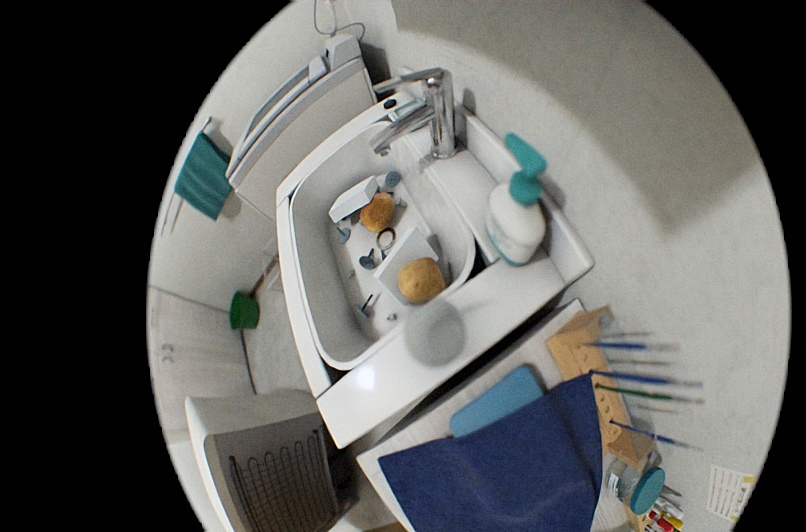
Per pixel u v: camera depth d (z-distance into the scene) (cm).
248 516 16.6
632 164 11.2
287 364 104.0
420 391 27.5
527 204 19.5
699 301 9.8
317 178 36.2
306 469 54.4
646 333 18.7
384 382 27.7
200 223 32.0
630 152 10.6
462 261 33.4
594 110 11.0
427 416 27.1
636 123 8.3
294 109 27.1
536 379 27.6
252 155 25.6
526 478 23.0
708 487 7.3
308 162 34.3
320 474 61.8
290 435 52.3
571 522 20.9
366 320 42.5
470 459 23.6
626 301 20.4
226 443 21.2
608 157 13.1
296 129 33.0
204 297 57.9
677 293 12.3
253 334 106.7
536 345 28.3
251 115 27.8
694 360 11.7
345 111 40.9
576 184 19.1
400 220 45.6
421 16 13.8
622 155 11.6
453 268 40.2
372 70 50.7
